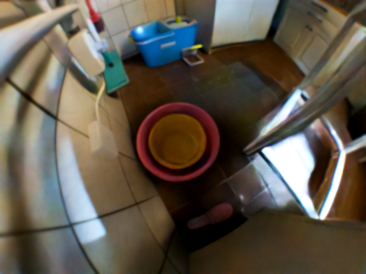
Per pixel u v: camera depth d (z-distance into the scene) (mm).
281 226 213
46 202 63
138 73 792
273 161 391
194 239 415
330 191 303
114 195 202
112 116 418
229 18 584
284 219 230
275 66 803
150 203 351
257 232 261
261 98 670
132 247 146
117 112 506
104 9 446
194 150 558
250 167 522
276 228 220
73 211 94
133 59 872
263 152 408
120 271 84
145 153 483
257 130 591
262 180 495
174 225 426
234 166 530
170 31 588
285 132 272
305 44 617
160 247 224
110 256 94
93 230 104
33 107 84
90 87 305
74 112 188
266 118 616
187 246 386
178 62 815
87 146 194
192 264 254
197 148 540
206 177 519
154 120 541
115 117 448
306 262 60
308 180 459
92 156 197
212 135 497
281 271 82
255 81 726
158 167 491
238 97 675
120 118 513
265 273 102
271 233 216
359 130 365
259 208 445
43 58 103
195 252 322
